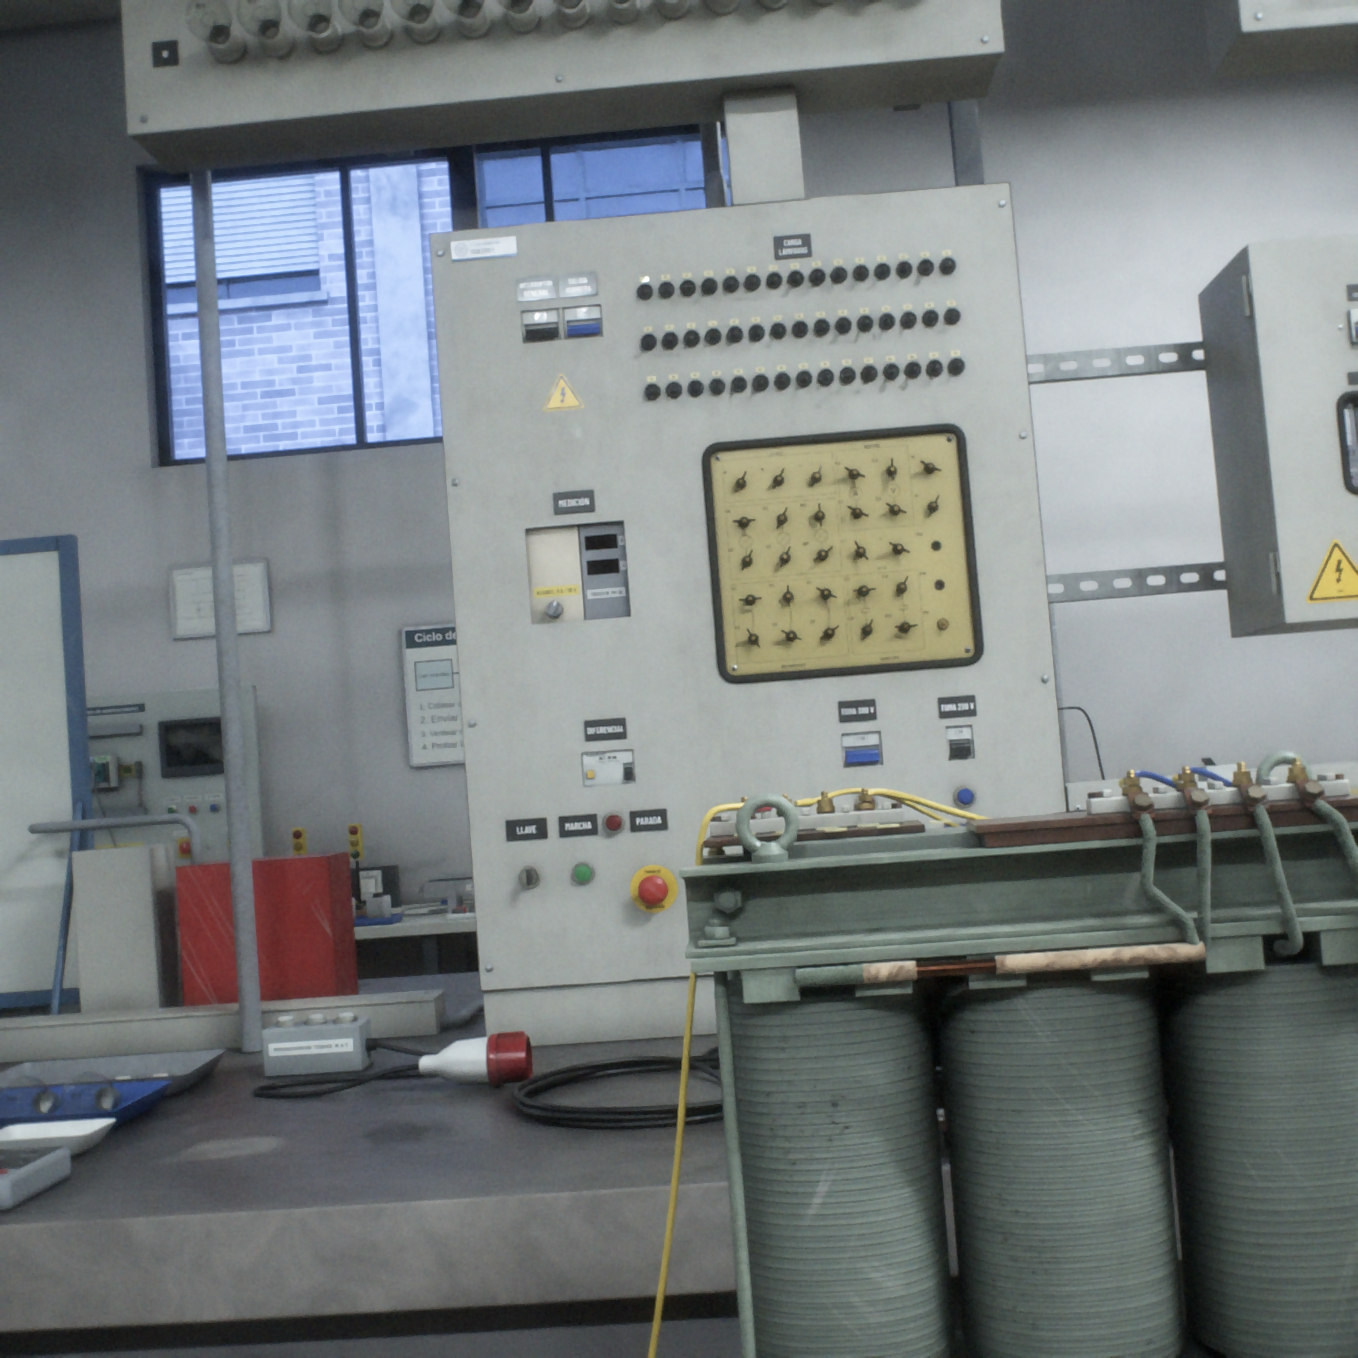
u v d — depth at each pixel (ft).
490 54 7.289
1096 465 16.823
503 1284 4.670
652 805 7.246
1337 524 7.173
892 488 7.282
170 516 17.238
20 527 17.307
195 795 16.141
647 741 7.261
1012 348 7.278
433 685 16.973
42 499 17.312
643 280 7.369
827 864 3.632
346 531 17.143
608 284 7.376
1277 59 7.482
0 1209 4.861
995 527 7.240
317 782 17.020
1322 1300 3.510
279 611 17.132
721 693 7.258
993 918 3.695
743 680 7.243
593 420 7.347
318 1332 4.915
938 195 7.329
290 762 17.044
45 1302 4.727
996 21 7.192
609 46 7.266
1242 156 16.919
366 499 17.151
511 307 7.391
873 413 7.291
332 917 8.207
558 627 7.306
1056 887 3.695
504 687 7.303
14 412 17.376
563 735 7.280
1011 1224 3.611
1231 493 7.789
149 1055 7.184
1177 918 3.503
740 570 7.294
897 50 7.205
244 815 7.730
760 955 3.612
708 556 7.292
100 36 17.551
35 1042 7.879
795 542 7.290
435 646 16.993
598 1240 4.665
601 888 7.237
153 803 16.157
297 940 8.209
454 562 7.342
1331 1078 3.534
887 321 7.231
